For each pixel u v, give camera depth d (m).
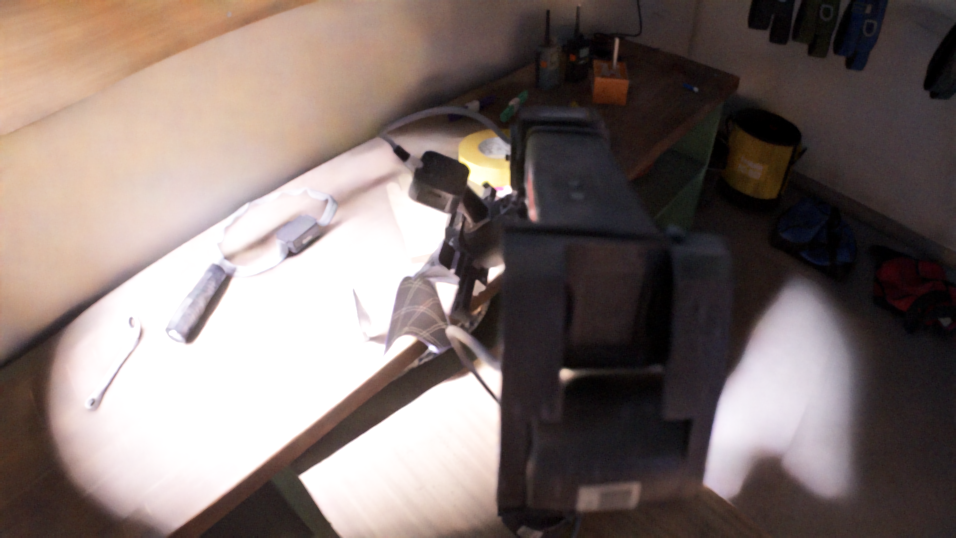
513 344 0.187
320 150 1.029
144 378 0.645
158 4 0.621
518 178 0.367
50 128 0.593
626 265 0.192
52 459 0.540
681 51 2.214
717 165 1.966
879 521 1.121
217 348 0.687
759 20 1.684
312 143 1.005
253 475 0.561
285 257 0.823
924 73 1.587
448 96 1.239
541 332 0.186
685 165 1.573
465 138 1.000
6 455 0.539
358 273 0.793
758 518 1.182
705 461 0.193
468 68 1.243
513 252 0.185
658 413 0.198
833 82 1.878
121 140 0.695
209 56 0.749
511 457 0.195
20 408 0.593
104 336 0.699
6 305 0.636
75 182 0.660
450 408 0.632
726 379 1.513
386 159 1.028
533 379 0.189
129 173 0.732
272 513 0.811
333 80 0.969
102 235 0.735
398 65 1.075
